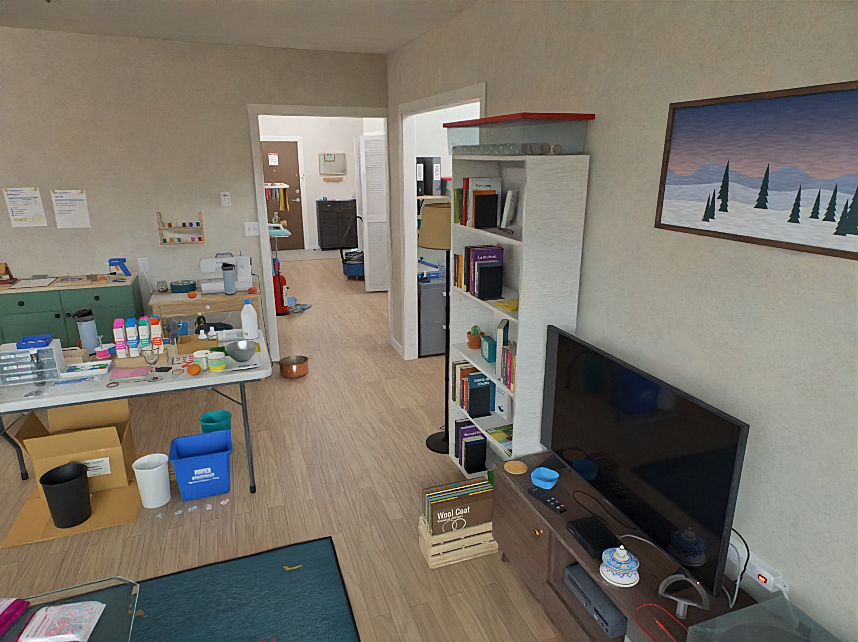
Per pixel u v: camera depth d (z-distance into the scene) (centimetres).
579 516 209.8
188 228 447.6
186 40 416.8
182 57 420.3
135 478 323.6
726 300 172.3
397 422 390.3
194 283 450.3
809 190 142.9
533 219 223.7
